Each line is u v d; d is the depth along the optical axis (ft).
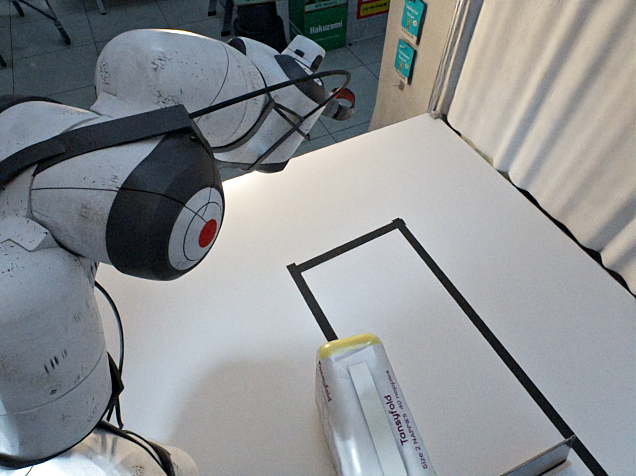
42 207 0.925
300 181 3.807
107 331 2.888
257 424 2.527
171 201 0.900
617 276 4.528
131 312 2.979
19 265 0.880
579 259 3.301
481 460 2.418
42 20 11.358
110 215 0.879
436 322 2.954
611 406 2.611
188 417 2.548
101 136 0.938
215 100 1.182
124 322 2.931
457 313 2.999
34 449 1.056
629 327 2.944
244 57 1.392
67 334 0.959
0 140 0.954
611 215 3.065
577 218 3.369
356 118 8.820
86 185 0.897
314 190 3.739
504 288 3.131
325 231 3.451
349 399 1.865
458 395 2.644
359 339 2.050
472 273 3.211
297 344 2.843
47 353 0.929
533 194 3.708
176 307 3.007
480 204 3.654
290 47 2.430
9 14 11.555
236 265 3.235
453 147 4.118
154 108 1.053
